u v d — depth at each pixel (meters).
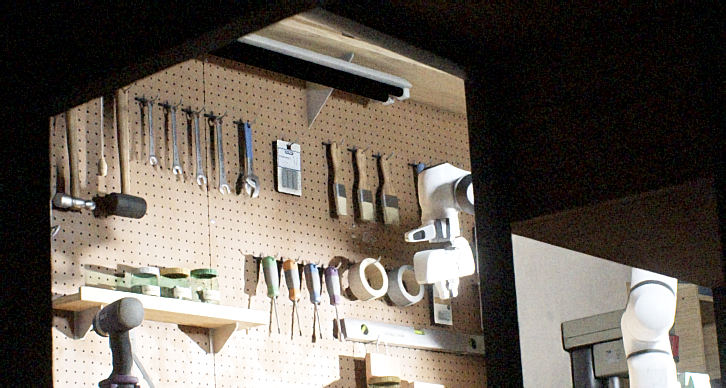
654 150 1.342
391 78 4.554
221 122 4.270
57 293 3.792
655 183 1.336
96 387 3.815
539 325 5.183
